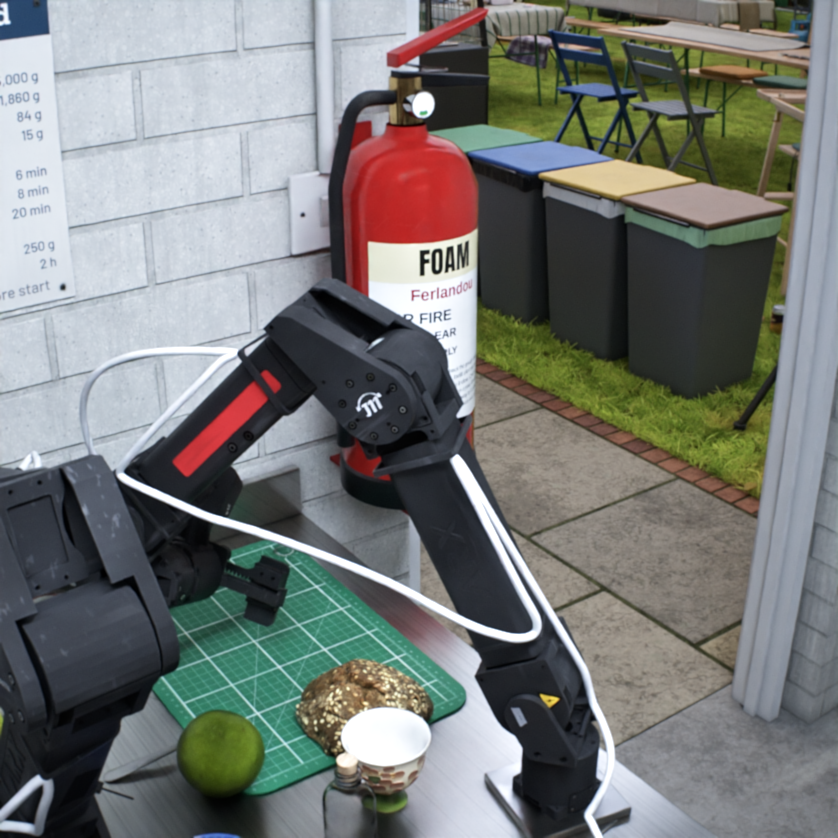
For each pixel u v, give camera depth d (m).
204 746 0.905
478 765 0.985
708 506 3.229
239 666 1.106
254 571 1.063
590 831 0.911
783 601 2.277
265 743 1.006
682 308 3.747
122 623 0.562
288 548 1.296
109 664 0.554
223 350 0.836
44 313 1.122
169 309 1.202
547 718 0.864
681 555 2.999
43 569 0.577
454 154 1.157
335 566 1.273
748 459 3.439
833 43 1.844
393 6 1.225
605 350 4.138
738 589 2.852
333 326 0.806
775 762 2.276
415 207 1.132
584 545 3.049
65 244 1.107
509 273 4.448
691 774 2.253
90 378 0.892
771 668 2.347
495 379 4.034
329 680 1.038
